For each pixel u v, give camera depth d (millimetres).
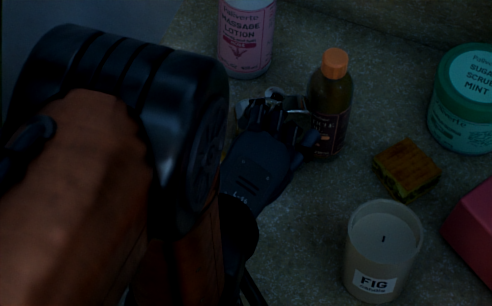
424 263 1121
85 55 526
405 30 1281
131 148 492
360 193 1167
